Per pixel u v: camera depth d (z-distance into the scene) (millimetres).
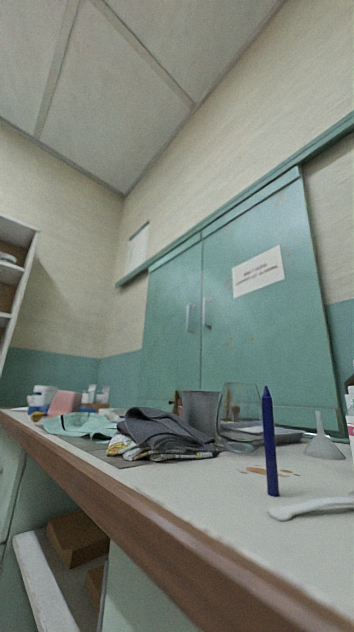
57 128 1742
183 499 206
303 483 259
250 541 148
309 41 960
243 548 141
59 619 403
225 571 126
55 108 1621
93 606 430
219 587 126
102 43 1314
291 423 623
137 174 2079
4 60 1396
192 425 464
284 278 749
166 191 1634
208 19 1217
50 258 1718
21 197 1675
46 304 1634
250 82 1198
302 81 937
